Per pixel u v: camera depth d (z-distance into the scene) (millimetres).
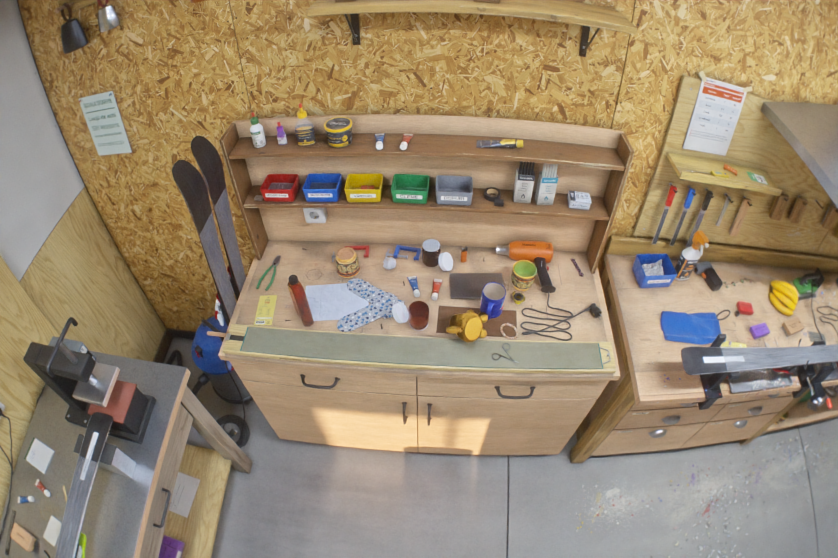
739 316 1564
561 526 1888
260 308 1687
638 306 1632
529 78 1339
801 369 1322
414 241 1873
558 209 1560
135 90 1427
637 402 1391
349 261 1730
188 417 1553
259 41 1301
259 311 1677
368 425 1913
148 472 1238
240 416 2341
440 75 1368
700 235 1534
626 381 1545
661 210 1635
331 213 1796
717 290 1663
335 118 1449
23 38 1157
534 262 1787
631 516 1870
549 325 1589
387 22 1243
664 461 2043
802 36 953
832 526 1478
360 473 2133
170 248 2079
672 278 1642
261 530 1919
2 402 1179
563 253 1828
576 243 1797
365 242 1900
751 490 1818
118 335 2131
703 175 1326
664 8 1064
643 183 1577
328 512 1995
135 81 1397
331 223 1835
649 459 2064
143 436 1318
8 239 1309
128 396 1278
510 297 1687
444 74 1364
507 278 1749
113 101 1456
